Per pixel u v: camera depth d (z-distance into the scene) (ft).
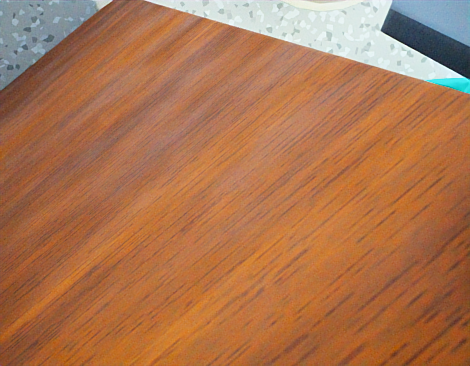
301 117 0.380
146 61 0.695
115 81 0.712
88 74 0.823
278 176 0.345
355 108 0.349
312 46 1.251
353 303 0.242
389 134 0.311
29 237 0.508
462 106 0.293
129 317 0.331
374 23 1.263
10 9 1.158
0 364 0.378
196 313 0.298
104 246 0.412
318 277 0.265
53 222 0.501
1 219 0.588
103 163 0.533
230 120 0.440
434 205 0.255
